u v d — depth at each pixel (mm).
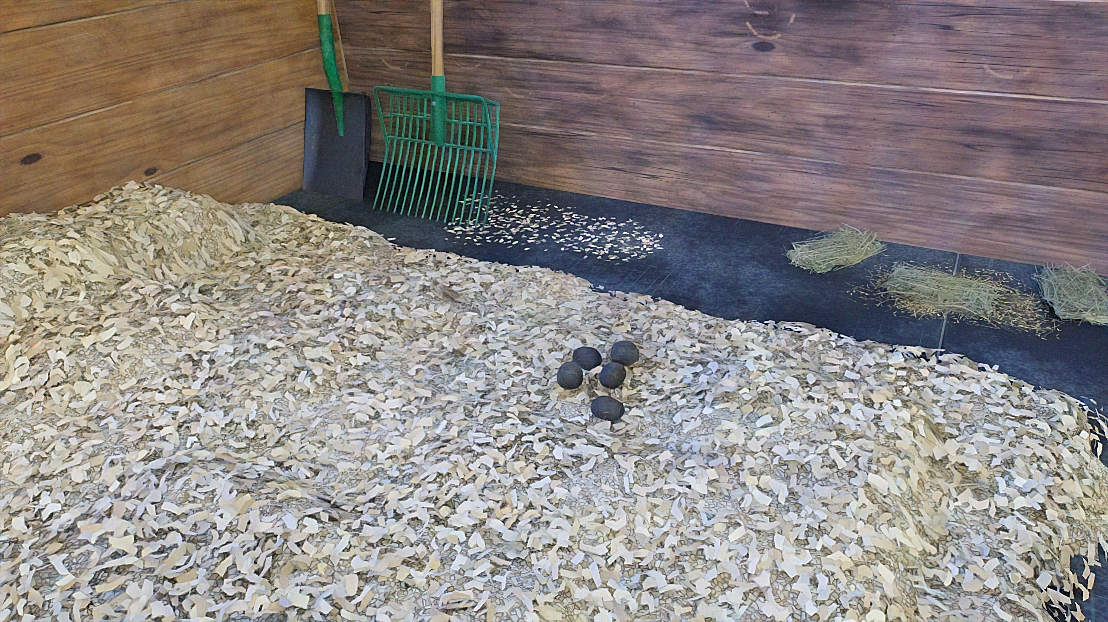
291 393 1194
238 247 1704
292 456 1101
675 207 2041
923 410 1175
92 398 1184
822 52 1681
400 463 1056
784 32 1700
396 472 1038
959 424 1157
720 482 1000
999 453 1101
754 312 1545
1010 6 1478
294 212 1943
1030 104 1537
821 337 1386
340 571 855
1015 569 927
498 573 859
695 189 1988
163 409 1171
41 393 1187
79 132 1709
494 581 840
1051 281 1526
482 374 1277
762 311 1547
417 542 902
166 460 1032
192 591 836
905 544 931
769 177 1875
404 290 1482
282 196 2245
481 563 861
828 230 1865
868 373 1285
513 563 884
